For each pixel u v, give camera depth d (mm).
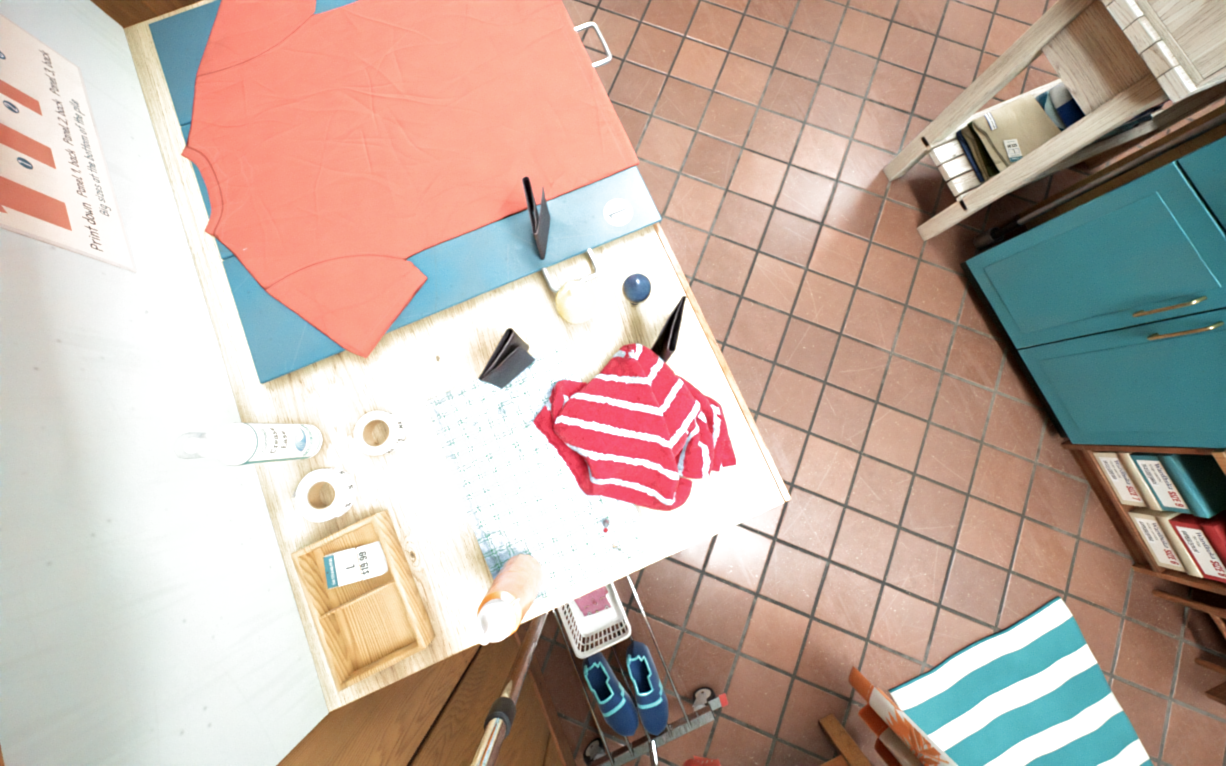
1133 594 1461
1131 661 1430
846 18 1805
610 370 636
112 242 571
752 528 1496
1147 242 1071
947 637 1441
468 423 652
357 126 704
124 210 612
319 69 720
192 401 591
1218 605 1456
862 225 1664
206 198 690
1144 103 966
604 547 625
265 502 638
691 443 623
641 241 701
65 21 648
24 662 350
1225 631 1308
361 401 662
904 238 1656
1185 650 1435
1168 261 1049
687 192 1686
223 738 462
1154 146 1256
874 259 1643
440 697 880
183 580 488
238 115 707
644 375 607
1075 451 1515
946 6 1815
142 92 743
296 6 738
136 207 633
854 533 1492
